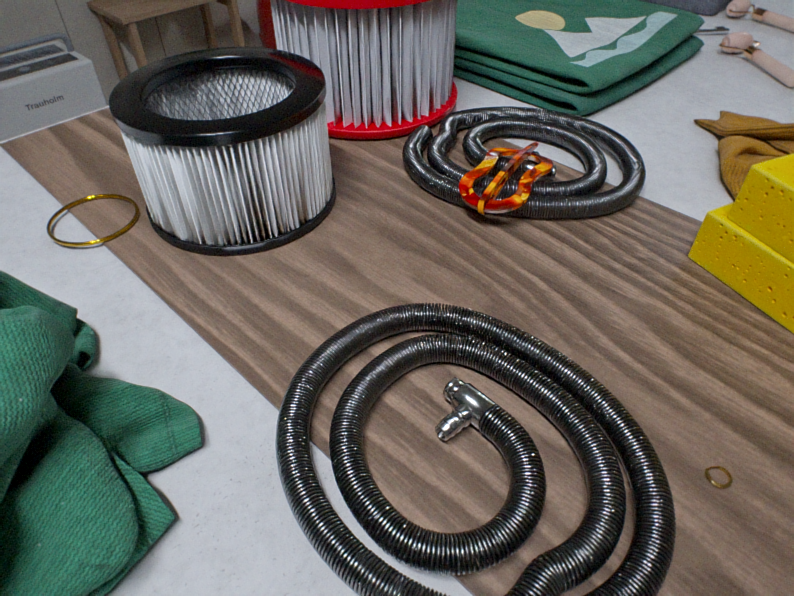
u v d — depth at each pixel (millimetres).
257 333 364
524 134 543
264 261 416
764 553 261
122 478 269
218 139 359
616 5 732
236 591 254
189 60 443
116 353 357
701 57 697
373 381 316
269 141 382
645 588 235
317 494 266
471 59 639
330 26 486
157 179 392
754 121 561
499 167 500
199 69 449
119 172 508
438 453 300
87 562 233
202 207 394
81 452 254
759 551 262
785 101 607
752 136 514
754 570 256
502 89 622
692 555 261
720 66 676
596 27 686
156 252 425
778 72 637
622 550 262
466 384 311
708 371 338
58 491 241
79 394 291
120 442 296
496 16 703
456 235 437
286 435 289
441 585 255
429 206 465
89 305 388
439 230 441
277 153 391
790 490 283
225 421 319
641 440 285
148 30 2055
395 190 483
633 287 392
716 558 260
